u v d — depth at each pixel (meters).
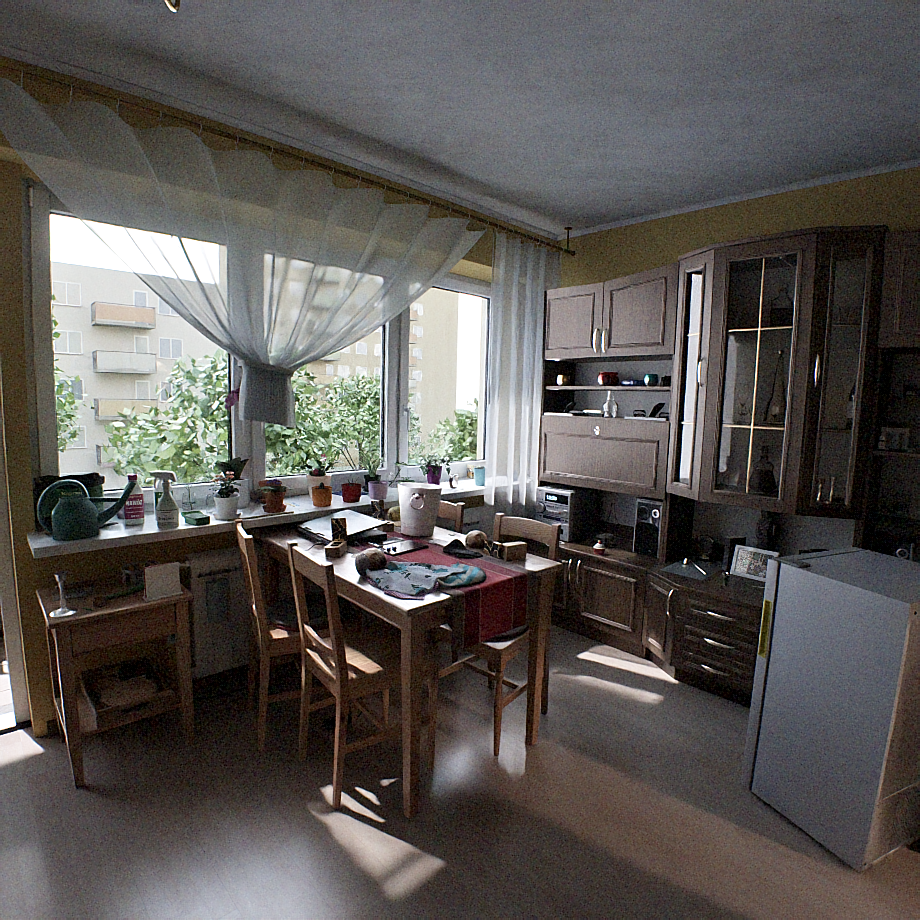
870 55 1.577
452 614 1.736
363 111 2.093
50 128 1.737
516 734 2.185
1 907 1.283
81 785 1.764
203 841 1.572
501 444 3.888
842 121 1.986
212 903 1.364
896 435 2.202
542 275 3.620
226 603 2.340
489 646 1.991
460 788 1.860
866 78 1.698
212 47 1.675
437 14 1.524
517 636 2.076
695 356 2.912
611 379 3.251
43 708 2.013
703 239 2.971
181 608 1.949
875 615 1.444
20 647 2.072
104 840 1.543
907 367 2.330
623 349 2.981
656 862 1.544
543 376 3.416
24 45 1.610
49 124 1.733
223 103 2.026
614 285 2.993
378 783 1.872
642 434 2.932
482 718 2.295
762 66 1.690
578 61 1.732
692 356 2.885
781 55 1.624
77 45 1.630
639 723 2.271
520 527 2.372
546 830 1.672
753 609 2.302
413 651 1.629
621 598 2.923
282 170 2.212
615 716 2.324
